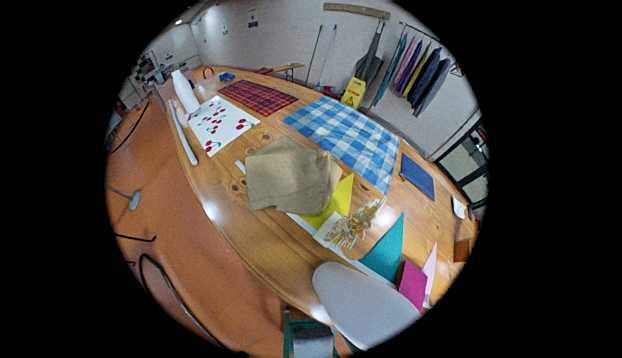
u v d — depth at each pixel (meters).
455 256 0.155
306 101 0.512
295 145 0.346
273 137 0.380
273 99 0.503
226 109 0.462
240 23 1.720
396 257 0.204
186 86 0.324
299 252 0.221
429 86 0.771
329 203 0.279
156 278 0.465
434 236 0.218
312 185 0.279
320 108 0.484
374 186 0.307
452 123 0.840
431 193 0.285
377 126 0.456
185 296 0.478
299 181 0.294
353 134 0.411
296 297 0.170
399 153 0.385
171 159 1.190
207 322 0.392
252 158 0.315
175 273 0.569
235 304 0.550
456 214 0.244
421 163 0.371
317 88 1.886
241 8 1.323
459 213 0.240
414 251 0.206
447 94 0.707
